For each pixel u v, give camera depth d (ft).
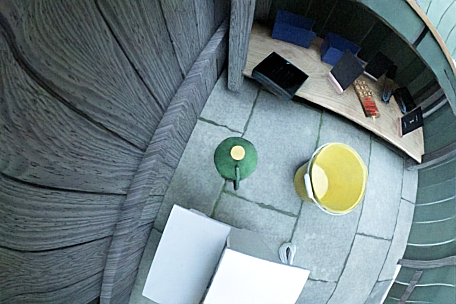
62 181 0.684
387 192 2.670
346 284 2.181
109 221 1.254
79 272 0.833
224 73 3.236
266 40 2.786
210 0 1.498
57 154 0.619
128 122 1.179
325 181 2.708
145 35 0.951
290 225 2.520
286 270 0.923
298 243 2.439
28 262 0.249
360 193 1.879
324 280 2.238
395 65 2.208
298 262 2.349
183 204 2.571
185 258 1.637
